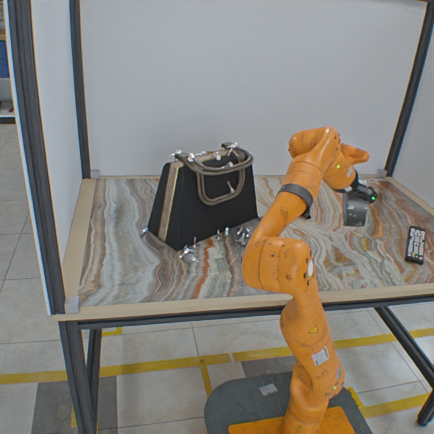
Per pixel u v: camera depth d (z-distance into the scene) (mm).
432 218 1405
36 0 759
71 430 1366
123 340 1753
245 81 1436
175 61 1360
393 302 1060
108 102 1386
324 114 1554
